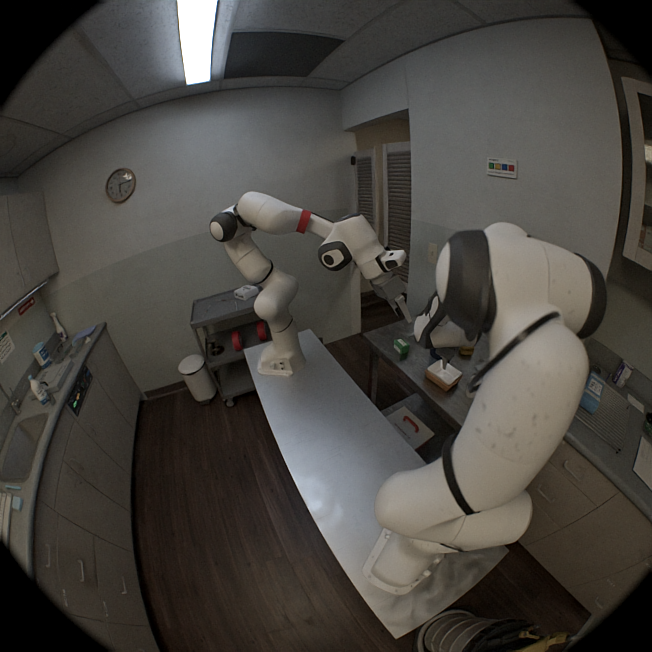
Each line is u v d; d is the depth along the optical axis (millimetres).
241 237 802
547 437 133
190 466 1354
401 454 691
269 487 1286
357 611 603
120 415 1296
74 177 812
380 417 828
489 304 190
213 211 1542
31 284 672
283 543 967
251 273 847
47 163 579
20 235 508
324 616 580
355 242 611
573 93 280
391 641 414
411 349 1058
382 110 1187
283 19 455
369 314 3064
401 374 965
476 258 195
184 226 1484
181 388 2013
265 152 1497
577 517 412
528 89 430
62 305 1126
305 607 626
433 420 1453
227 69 821
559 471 547
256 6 326
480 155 806
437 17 387
